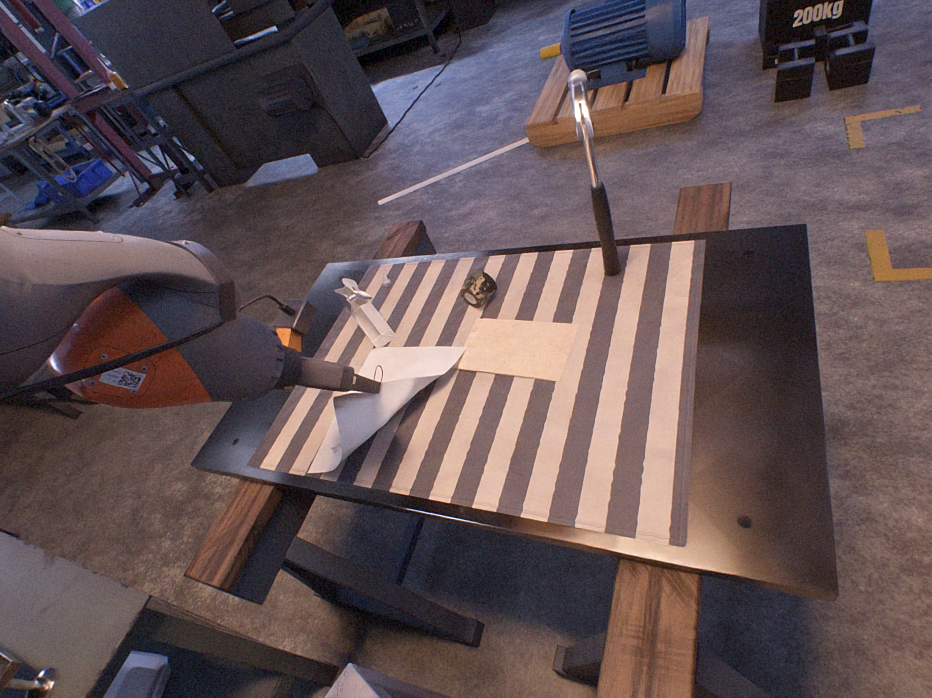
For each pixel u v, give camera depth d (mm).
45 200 5018
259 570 853
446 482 723
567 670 1000
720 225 888
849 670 922
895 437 1140
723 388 663
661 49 2275
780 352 667
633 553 573
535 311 883
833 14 2168
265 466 878
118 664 801
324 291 1184
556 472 671
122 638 783
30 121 4448
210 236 3445
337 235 2771
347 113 3239
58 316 349
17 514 2175
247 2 2809
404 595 1057
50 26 6208
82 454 2291
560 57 2894
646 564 582
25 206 5248
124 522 1893
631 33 2259
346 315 1085
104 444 2279
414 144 3193
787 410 614
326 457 830
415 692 682
